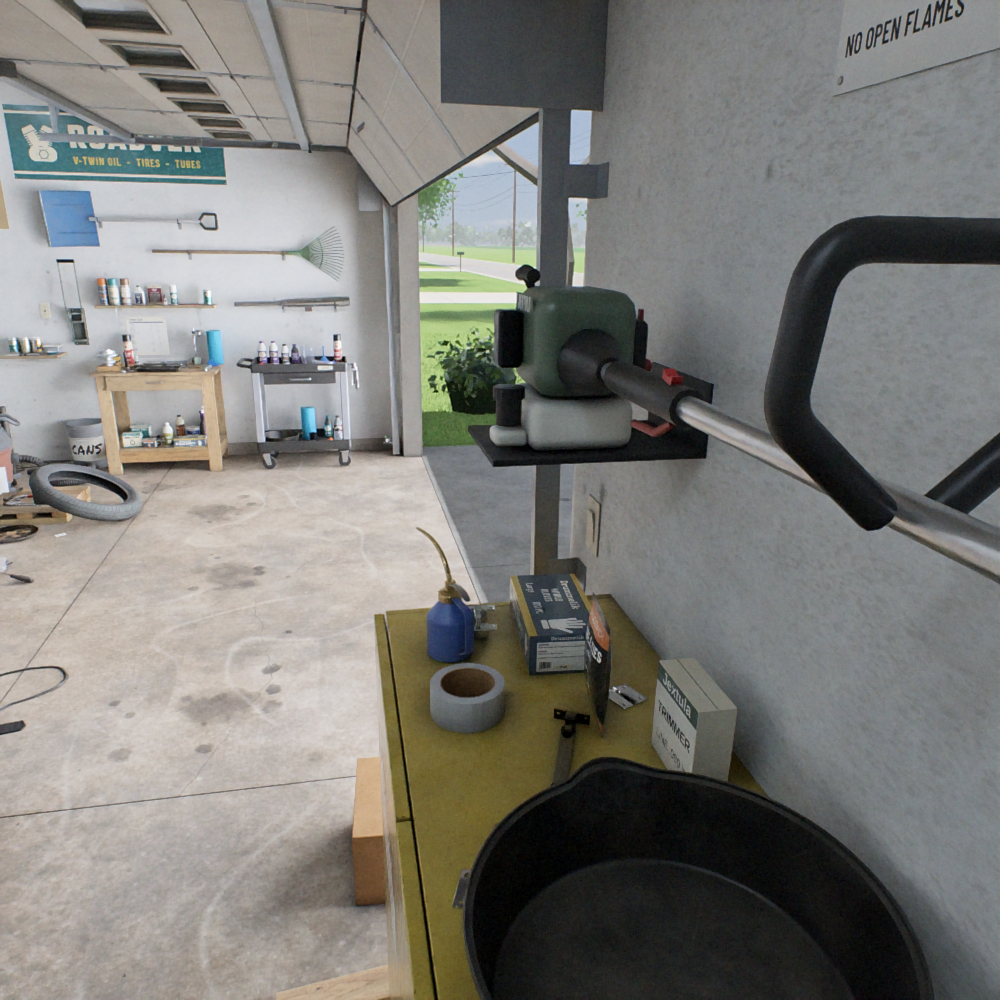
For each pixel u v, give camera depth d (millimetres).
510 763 1003
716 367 1028
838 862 728
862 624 759
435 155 2977
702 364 1067
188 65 3285
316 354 6491
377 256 6337
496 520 5148
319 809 2505
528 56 1352
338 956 1991
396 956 1093
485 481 5990
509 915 755
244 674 3277
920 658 683
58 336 6058
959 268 619
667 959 726
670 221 1146
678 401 720
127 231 5920
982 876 627
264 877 2234
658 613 1266
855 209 738
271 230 6117
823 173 784
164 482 5844
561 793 805
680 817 831
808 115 803
